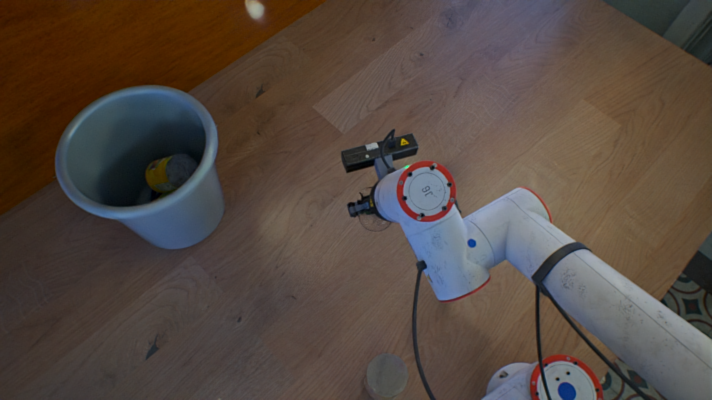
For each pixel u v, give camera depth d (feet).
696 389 1.530
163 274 3.484
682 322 1.669
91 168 3.148
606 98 4.309
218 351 3.259
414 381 3.209
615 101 4.297
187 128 3.360
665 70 4.474
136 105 3.190
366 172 3.905
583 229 3.734
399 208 2.049
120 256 3.535
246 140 4.008
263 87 4.257
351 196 3.805
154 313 3.359
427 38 4.568
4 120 3.178
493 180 3.905
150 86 3.113
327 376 3.208
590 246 3.673
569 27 4.682
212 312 3.373
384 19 4.661
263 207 3.742
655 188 3.914
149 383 3.158
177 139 3.513
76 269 3.483
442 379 3.219
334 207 3.759
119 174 3.447
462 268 2.068
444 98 4.259
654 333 1.652
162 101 3.179
